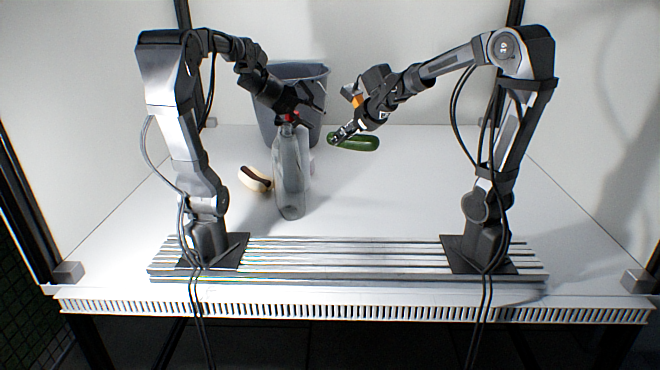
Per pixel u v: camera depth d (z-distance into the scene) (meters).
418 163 1.280
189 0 1.421
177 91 0.584
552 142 1.166
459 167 1.248
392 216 0.994
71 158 0.875
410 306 0.727
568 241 0.888
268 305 0.743
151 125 1.240
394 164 1.275
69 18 0.862
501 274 0.730
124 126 1.087
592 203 0.973
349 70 1.524
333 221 0.978
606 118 0.922
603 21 0.931
